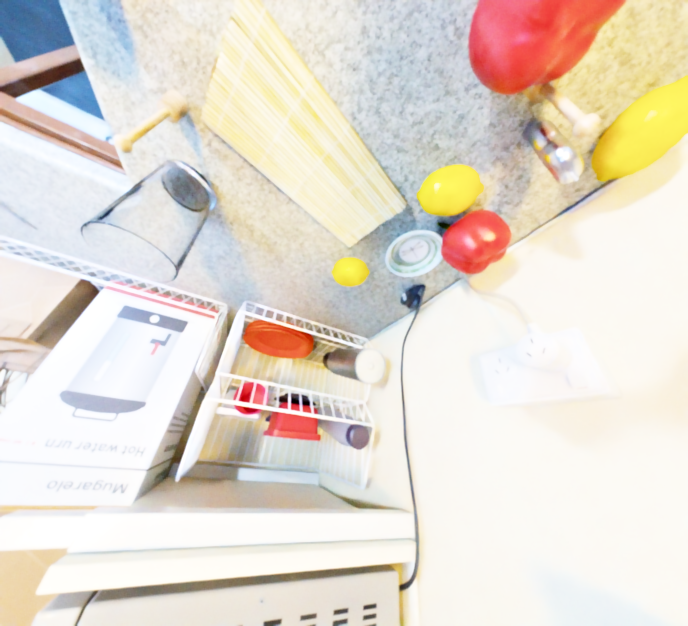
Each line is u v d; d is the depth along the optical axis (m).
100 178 0.332
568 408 0.244
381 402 0.559
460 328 0.406
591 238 0.270
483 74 0.169
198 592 0.232
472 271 0.308
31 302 0.460
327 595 0.274
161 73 0.221
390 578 0.311
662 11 0.164
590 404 0.230
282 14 0.183
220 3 0.182
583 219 0.283
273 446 0.776
